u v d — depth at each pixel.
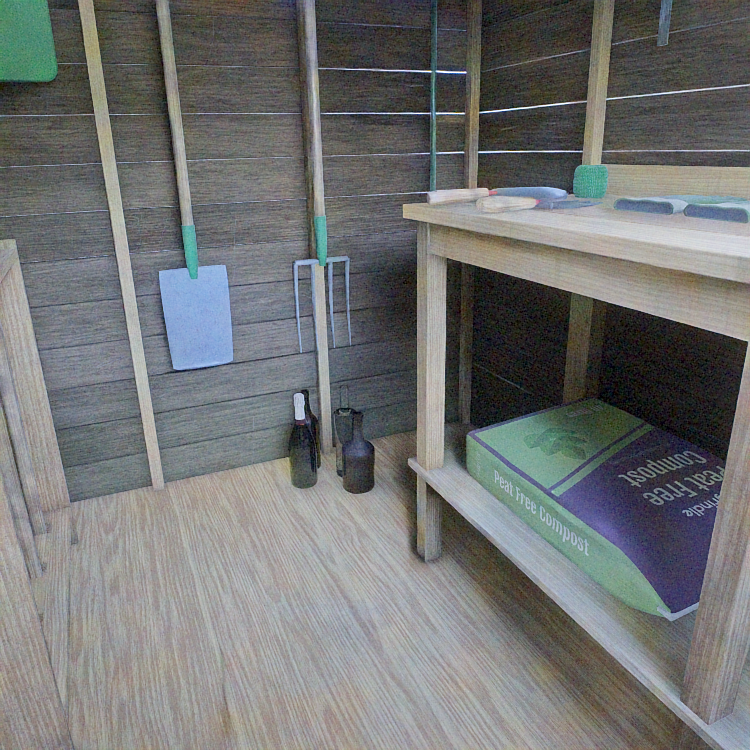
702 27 1.301
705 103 1.324
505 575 1.576
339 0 1.825
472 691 1.240
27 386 1.572
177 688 1.262
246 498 1.959
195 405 2.019
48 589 1.377
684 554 1.049
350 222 2.045
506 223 1.055
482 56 2.010
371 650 1.349
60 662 1.175
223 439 2.093
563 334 1.865
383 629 1.408
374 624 1.424
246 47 1.763
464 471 1.538
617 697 1.215
